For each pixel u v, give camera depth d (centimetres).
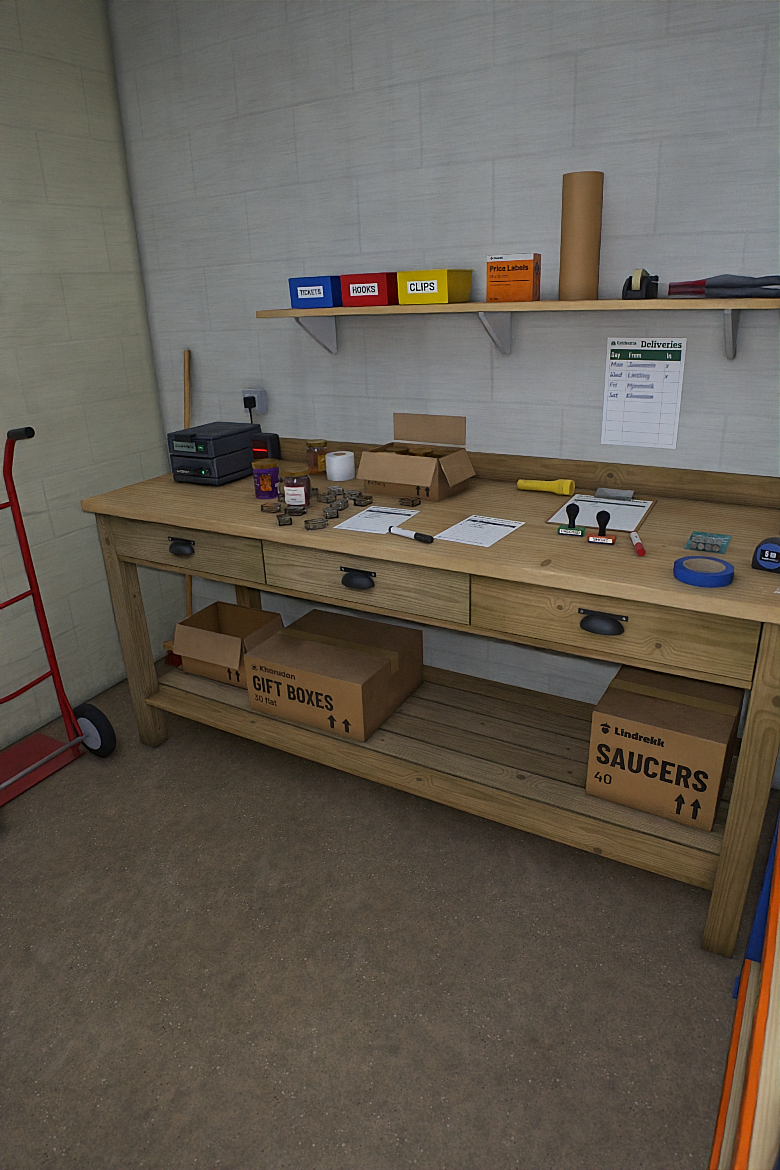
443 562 162.4
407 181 210.8
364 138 212.5
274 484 212.0
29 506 250.0
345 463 228.2
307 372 252.2
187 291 266.4
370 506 201.1
